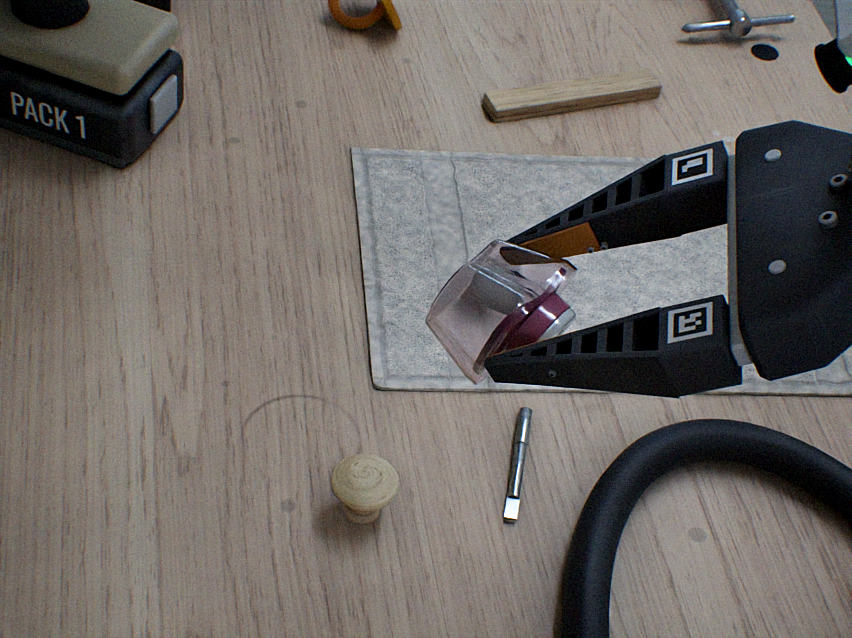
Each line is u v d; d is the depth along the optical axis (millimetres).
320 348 784
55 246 815
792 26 1051
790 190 532
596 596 670
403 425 753
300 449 735
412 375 775
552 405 775
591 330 537
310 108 926
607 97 958
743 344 506
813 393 800
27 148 868
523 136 931
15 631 648
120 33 845
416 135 920
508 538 711
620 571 706
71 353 762
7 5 850
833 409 796
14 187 844
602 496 710
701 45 1023
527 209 879
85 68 828
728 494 747
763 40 1035
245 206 856
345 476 693
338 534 702
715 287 850
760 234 523
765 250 516
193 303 797
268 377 766
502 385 777
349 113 927
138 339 774
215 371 764
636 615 689
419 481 729
